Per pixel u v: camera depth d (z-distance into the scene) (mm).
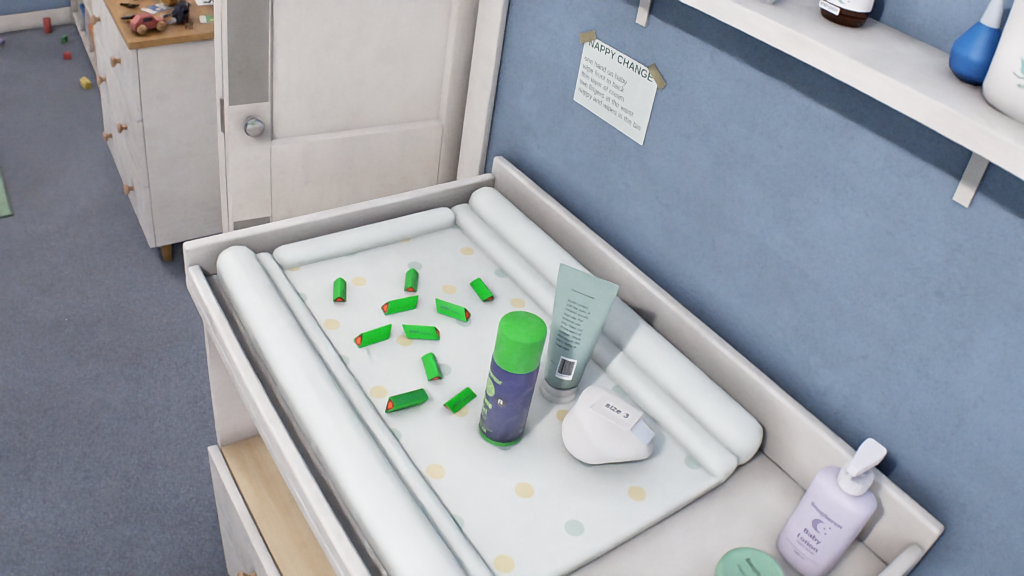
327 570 1093
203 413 1932
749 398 914
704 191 968
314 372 868
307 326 972
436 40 1324
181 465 1780
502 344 793
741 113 896
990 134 513
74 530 1571
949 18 658
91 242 2473
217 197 2394
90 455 1757
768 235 893
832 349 837
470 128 1380
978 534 696
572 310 877
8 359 1976
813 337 858
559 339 894
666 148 1012
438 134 1414
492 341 1013
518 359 790
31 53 3687
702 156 961
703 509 829
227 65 1169
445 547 700
